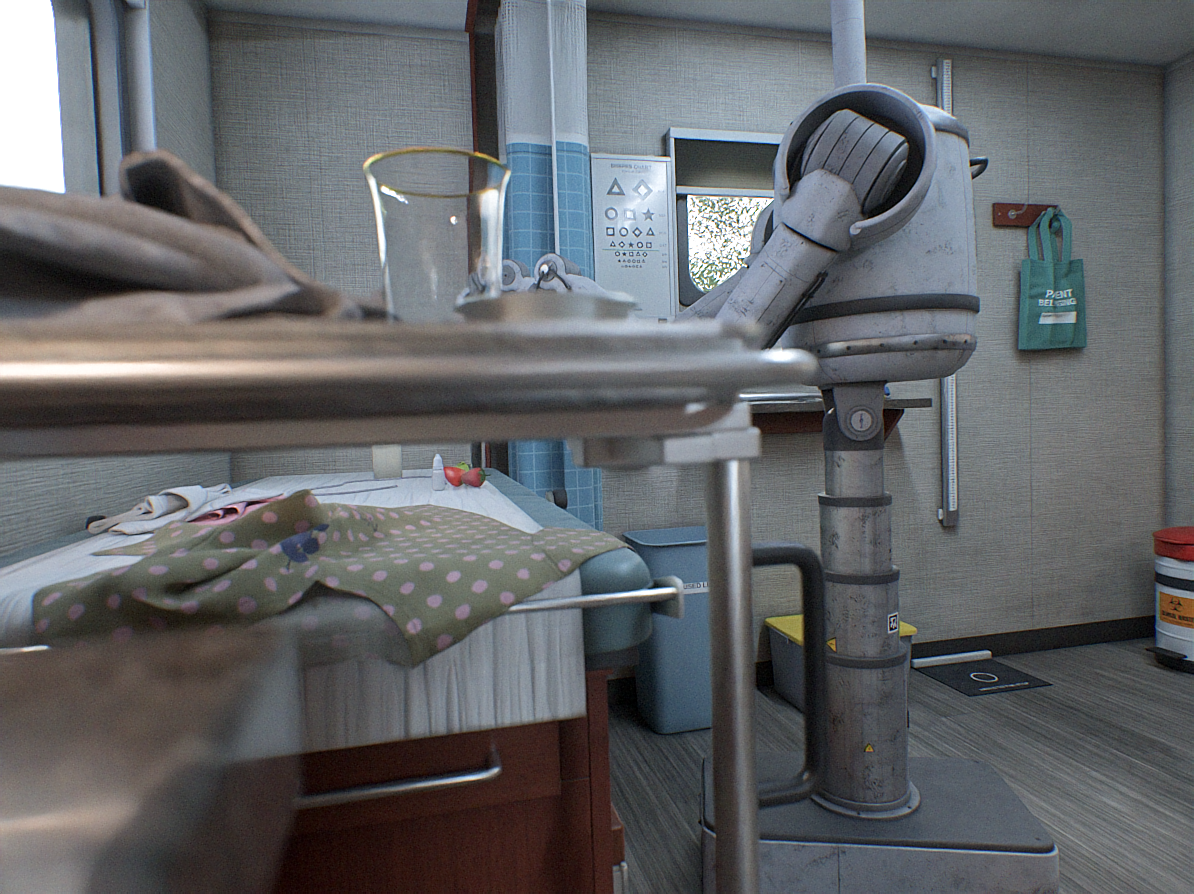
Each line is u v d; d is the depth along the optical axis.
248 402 0.213
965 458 2.607
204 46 1.873
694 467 2.371
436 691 0.578
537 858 0.666
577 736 0.671
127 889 0.068
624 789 1.802
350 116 2.001
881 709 1.210
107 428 0.248
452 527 0.797
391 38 2.019
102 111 1.282
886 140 0.957
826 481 1.273
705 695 2.121
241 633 0.144
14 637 0.512
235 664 0.125
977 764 1.378
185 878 0.081
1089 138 2.687
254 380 0.190
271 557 0.567
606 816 0.680
